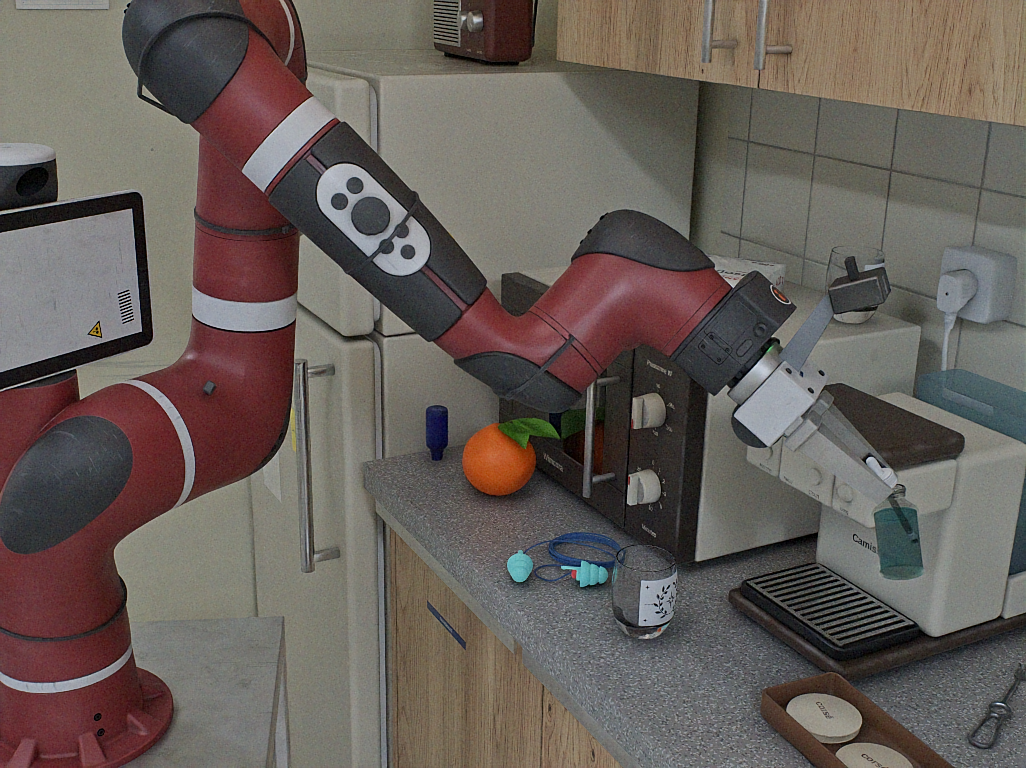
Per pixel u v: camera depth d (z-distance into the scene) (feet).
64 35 6.628
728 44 4.400
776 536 4.890
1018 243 4.677
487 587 4.642
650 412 4.558
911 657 4.070
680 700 3.901
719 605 4.496
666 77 6.068
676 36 4.737
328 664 6.597
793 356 3.351
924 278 5.126
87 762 3.950
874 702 3.911
